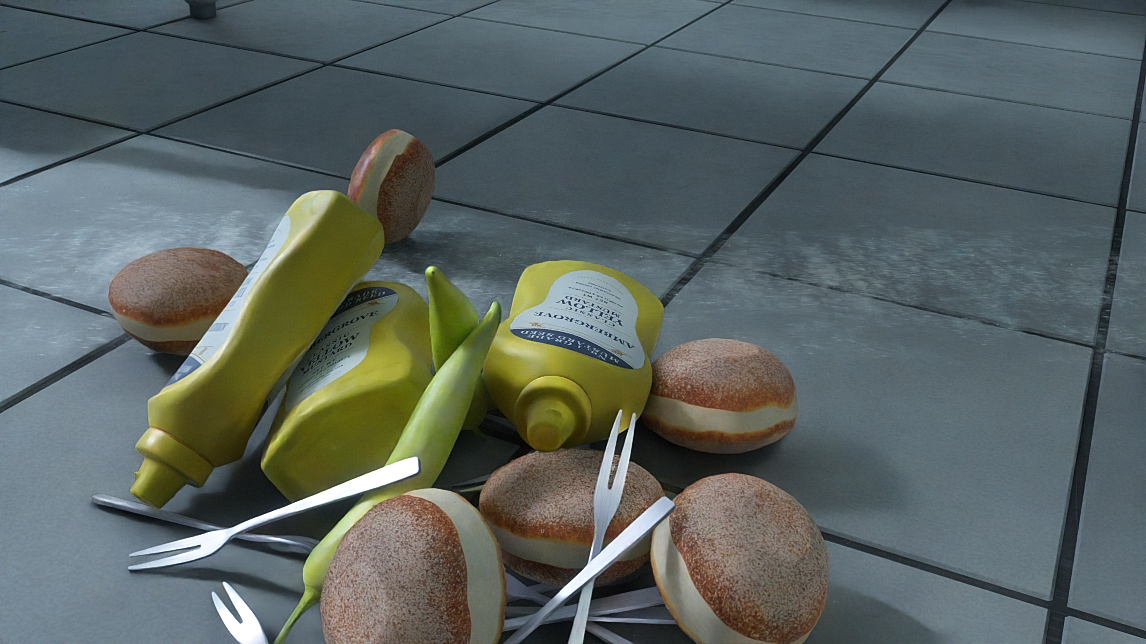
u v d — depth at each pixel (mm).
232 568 568
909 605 561
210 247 902
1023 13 1758
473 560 466
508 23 1594
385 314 640
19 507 605
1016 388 751
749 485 528
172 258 736
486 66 1392
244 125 1167
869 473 660
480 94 1289
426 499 482
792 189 1059
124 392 709
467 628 457
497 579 470
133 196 989
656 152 1136
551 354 600
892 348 793
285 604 547
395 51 1439
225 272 737
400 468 524
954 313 847
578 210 996
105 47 1410
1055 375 767
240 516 605
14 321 785
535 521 526
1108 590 576
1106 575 587
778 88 1351
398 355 589
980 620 554
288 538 573
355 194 862
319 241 612
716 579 494
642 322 684
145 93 1250
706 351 651
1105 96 1368
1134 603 568
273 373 589
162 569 566
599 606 527
